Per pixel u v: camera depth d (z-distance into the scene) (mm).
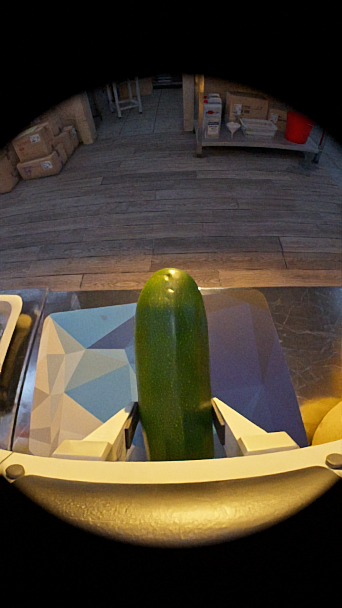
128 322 177
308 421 137
